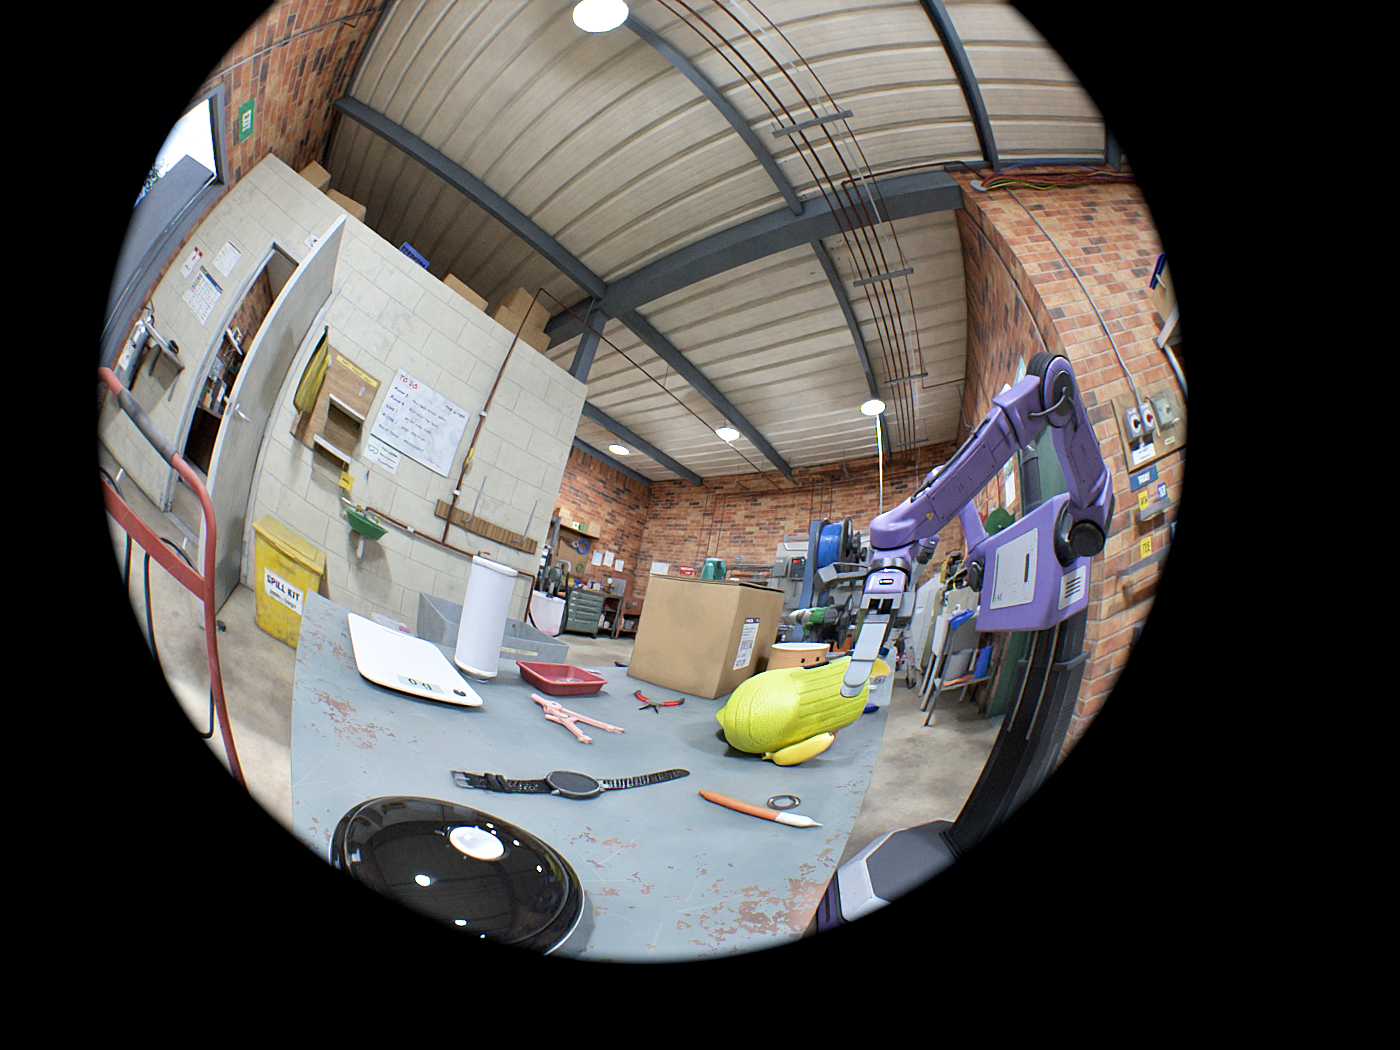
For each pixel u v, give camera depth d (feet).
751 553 19.416
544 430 8.866
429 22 2.269
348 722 0.308
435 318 6.981
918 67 1.944
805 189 6.623
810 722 0.784
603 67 4.705
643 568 23.838
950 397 10.913
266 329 2.197
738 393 14.856
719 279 9.935
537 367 8.991
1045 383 0.556
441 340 7.067
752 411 15.833
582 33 3.706
